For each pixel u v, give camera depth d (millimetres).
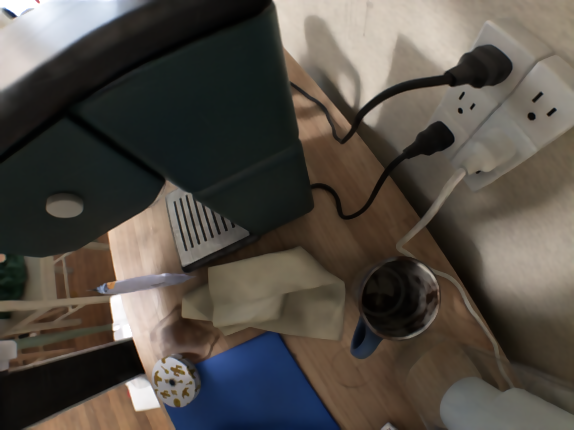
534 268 192
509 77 110
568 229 141
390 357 240
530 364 242
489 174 166
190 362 224
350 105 425
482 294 309
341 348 245
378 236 297
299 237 296
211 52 64
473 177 186
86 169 69
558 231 152
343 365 237
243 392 216
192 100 77
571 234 140
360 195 318
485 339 242
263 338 244
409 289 251
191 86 71
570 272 150
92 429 700
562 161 128
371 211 310
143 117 69
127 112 63
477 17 131
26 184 54
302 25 406
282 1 417
